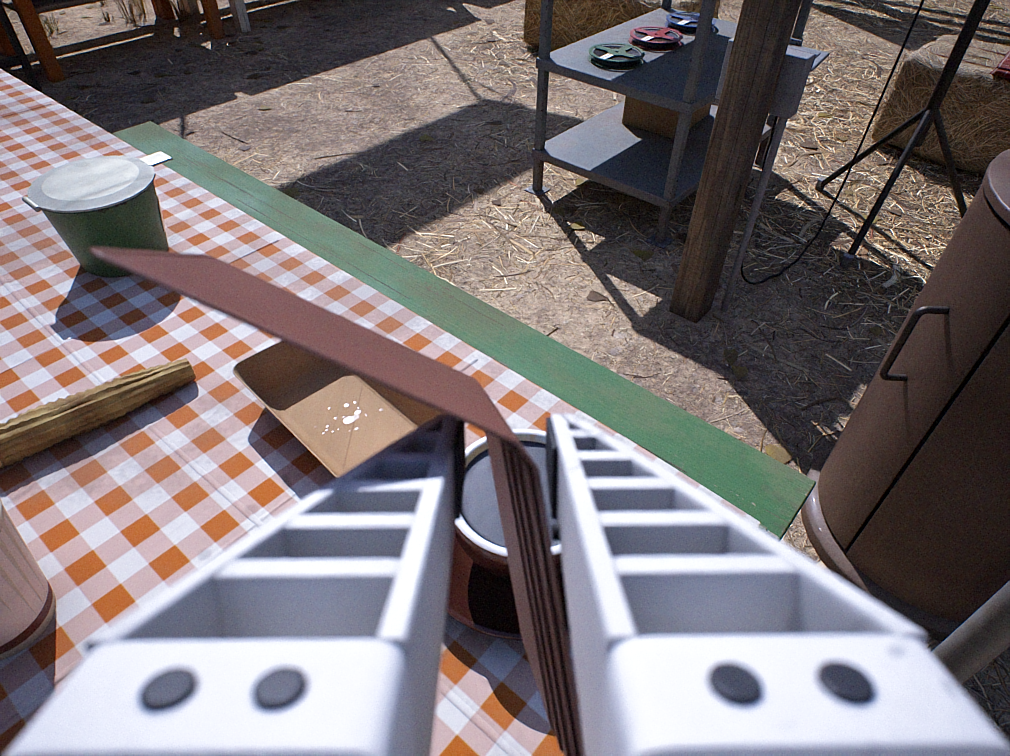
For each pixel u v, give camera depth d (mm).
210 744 50
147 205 676
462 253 2109
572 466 105
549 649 124
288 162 2541
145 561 460
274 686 55
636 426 979
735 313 1909
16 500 495
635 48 2105
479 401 128
